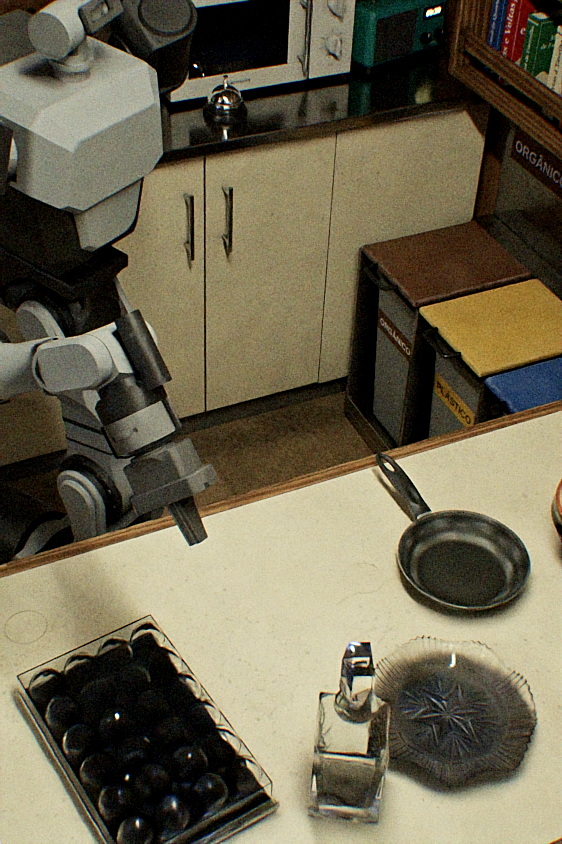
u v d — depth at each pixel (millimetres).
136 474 1463
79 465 2114
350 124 2713
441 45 3114
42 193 1670
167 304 2844
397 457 2056
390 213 2970
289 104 2740
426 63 2939
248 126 2650
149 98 1733
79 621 1756
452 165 2960
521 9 2517
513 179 2942
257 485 3067
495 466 2047
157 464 1445
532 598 1822
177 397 3043
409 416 2956
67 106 1639
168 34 1775
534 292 2785
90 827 1504
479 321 2688
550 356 2615
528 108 2546
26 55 1725
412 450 2071
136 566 1842
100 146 1683
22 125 1618
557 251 2850
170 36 1777
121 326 1417
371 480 2009
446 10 3051
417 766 1589
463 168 2982
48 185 1664
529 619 1790
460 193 3029
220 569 1844
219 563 1853
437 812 1538
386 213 2964
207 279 2850
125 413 1424
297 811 1532
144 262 2740
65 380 1432
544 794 1564
